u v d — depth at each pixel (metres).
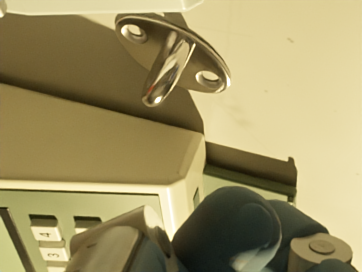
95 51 0.400
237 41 0.362
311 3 0.331
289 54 0.357
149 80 0.381
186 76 0.388
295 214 0.246
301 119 0.389
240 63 0.372
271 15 0.343
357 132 0.383
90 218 0.426
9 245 0.452
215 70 0.378
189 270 0.208
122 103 0.426
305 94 0.374
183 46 0.366
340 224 0.446
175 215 0.420
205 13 0.355
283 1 0.335
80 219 0.427
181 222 0.428
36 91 0.444
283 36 0.350
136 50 0.386
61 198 0.413
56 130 0.419
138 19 0.369
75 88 0.430
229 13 0.350
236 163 0.434
